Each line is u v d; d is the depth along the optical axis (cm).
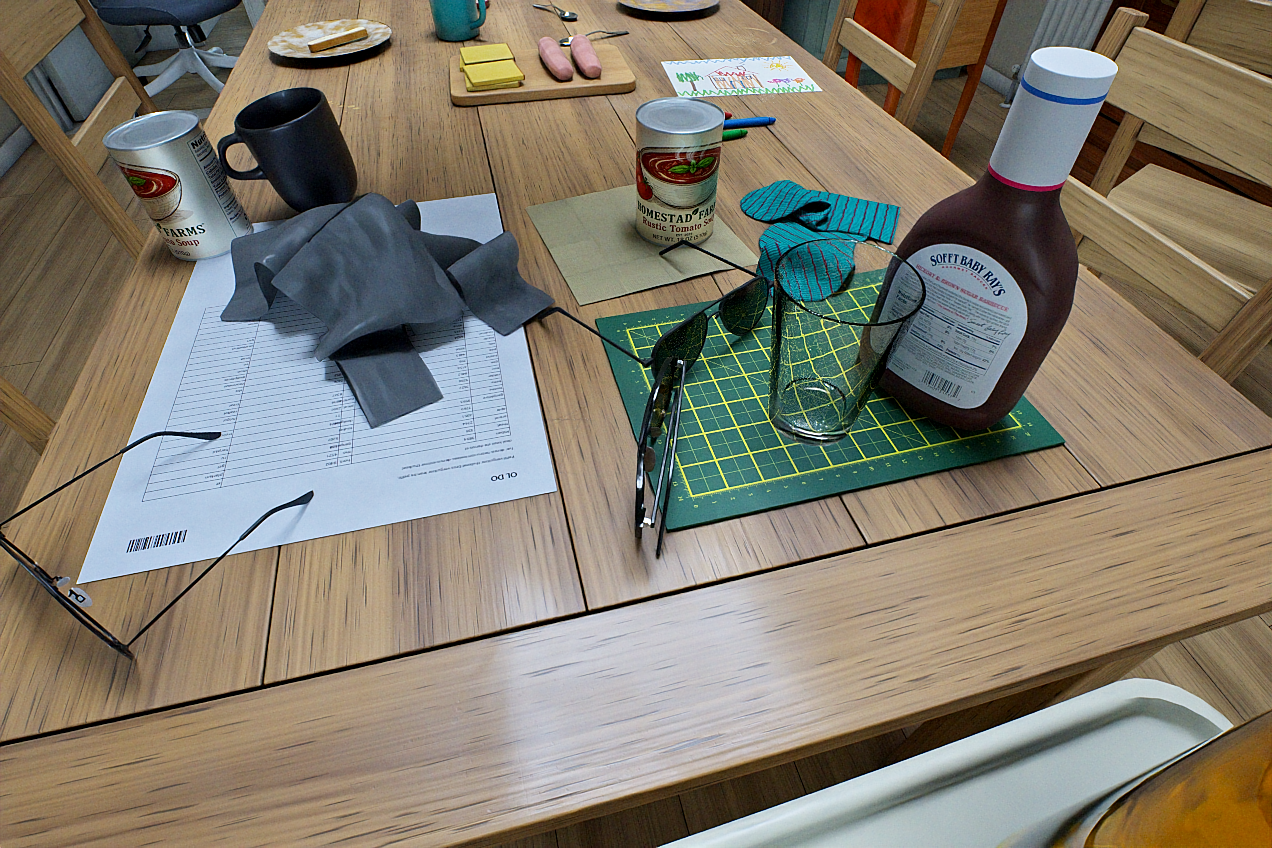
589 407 48.4
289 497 42.5
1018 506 42.3
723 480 43.3
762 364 51.1
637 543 40.3
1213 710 29.9
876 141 80.1
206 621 36.6
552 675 34.6
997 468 44.4
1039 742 29.5
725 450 45.1
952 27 109.2
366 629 36.4
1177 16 94.6
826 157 76.9
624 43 105.4
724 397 48.6
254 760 31.6
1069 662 35.1
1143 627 36.4
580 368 51.3
